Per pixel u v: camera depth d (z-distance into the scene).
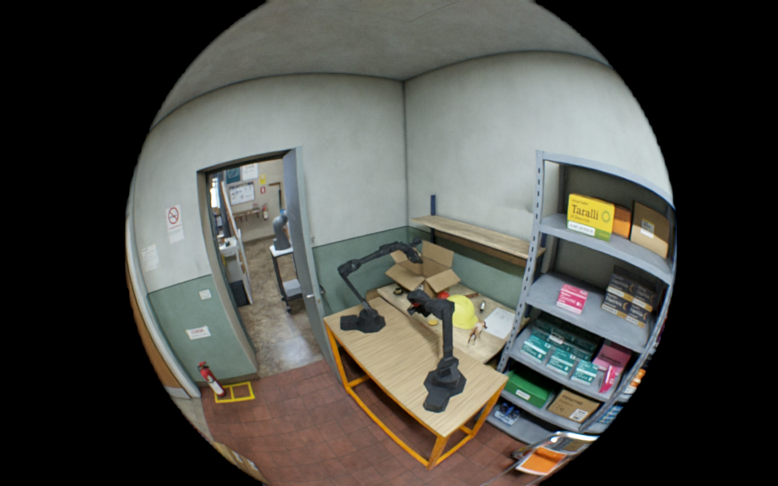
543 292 1.029
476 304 1.709
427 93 1.779
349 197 2.025
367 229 2.216
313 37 0.841
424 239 2.310
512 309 1.604
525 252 1.228
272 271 4.359
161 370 0.666
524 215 1.391
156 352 0.706
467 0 0.467
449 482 0.845
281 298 3.334
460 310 1.449
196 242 1.276
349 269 1.287
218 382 1.392
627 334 0.528
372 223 2.231
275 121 1.444
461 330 1.441
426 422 0.781
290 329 2.717
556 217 1.025
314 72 1.453
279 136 1.509
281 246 2.917
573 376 0.790
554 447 0.757
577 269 1.117
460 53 1.212
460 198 1.825
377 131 1.993
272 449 0.991
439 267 1.961
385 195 2.233
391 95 1.951
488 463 0.965
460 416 0.791
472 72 1.341
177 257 1.157
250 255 5.211
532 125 1.147
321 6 0.492
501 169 1.450
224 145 1.241
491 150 1.470
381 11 0.658
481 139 1.509
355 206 2.082
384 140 2.062
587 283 1.032
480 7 0.513
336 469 0.977
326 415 1.558
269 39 0.663
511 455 0.966
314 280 1.559
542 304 0.941
